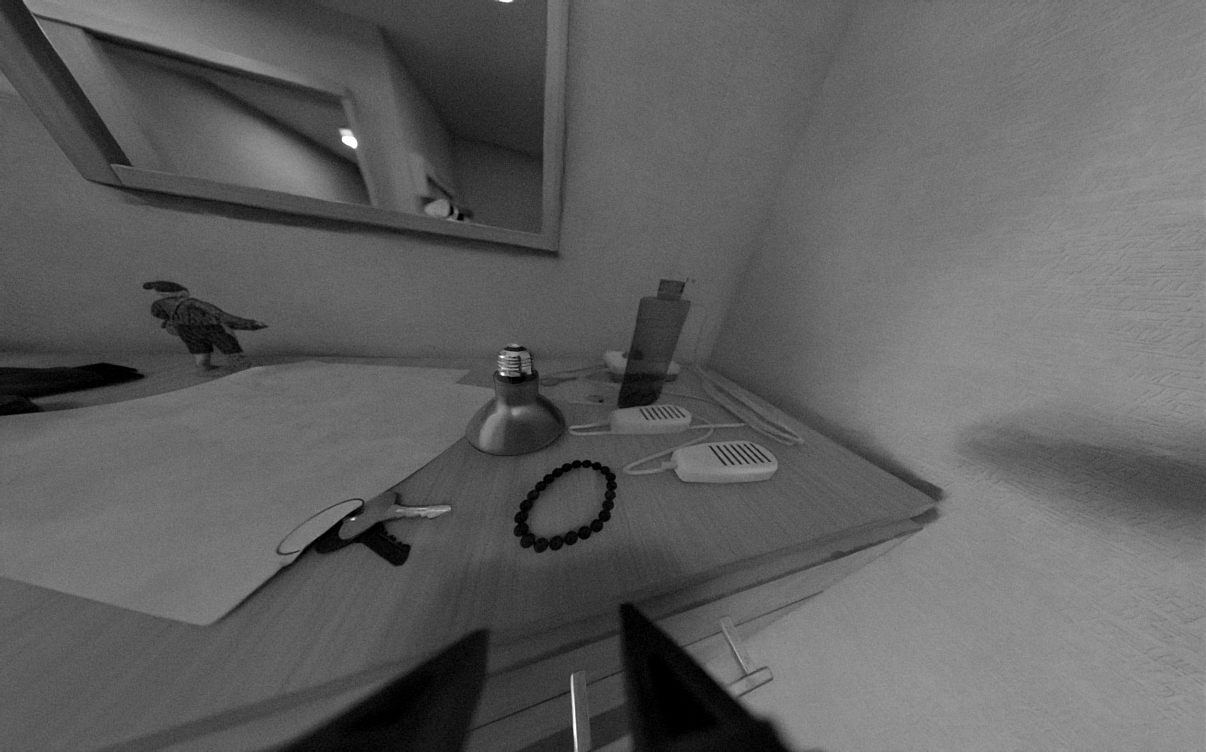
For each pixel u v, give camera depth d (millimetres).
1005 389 184
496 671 101
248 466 154
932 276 220
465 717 54
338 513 129
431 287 324
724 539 145
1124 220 147
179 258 253
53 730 68
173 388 222
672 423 235
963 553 200
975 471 195
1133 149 146
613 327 424
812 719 305
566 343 418
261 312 293
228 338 242
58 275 239
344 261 287
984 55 197
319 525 123
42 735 68
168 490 134
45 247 228
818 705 299
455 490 155
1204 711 126
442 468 171
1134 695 141
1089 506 154
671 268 394
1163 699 135
